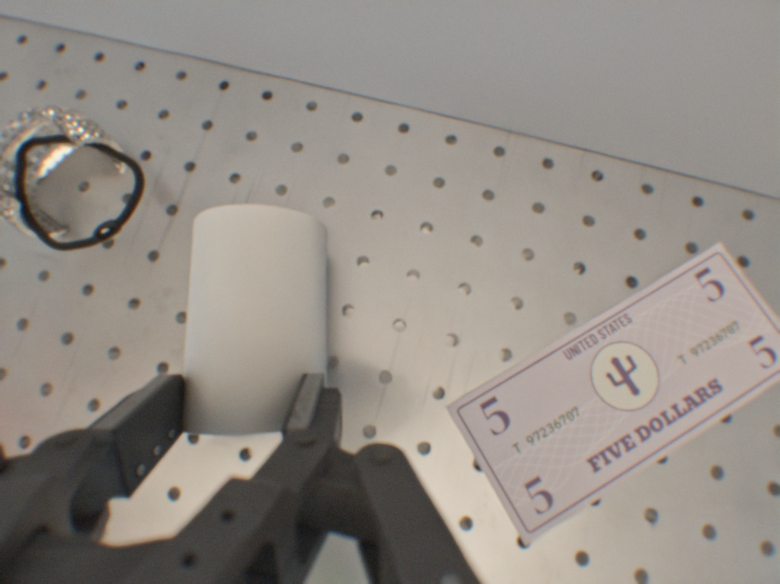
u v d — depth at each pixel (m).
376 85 0.202
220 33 0.197
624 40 0.142
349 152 0.207
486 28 0.153
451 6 0.149
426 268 0.195
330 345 0.188
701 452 0.175
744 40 0.129
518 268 0.194
